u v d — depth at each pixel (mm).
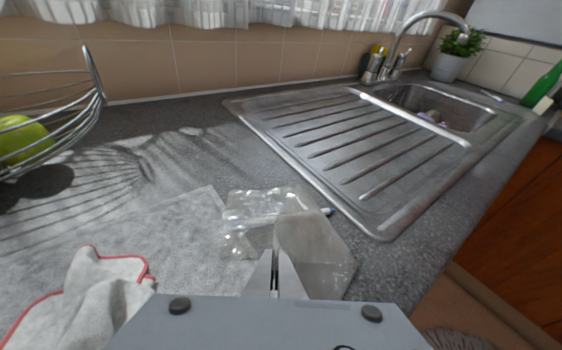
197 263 226
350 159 429
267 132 455
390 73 899
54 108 414
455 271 1231
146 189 298
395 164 442
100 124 402
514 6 901
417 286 242
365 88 788
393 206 335
